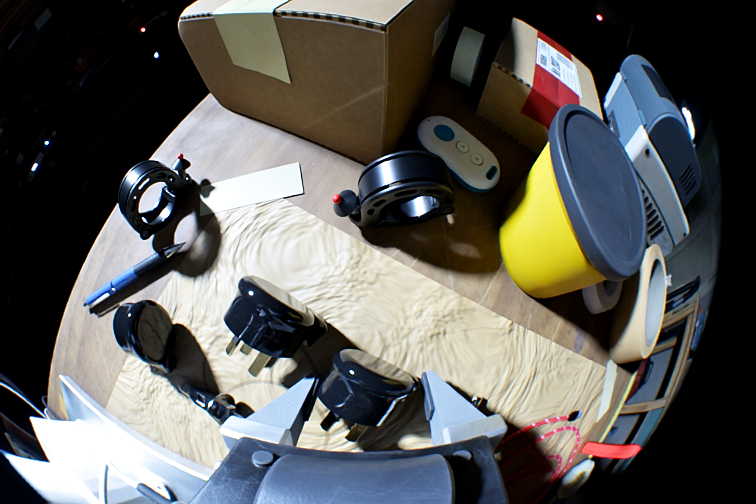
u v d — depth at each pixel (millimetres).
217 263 162
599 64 569
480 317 125
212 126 217
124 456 76
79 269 1171
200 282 158
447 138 166
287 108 170
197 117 227
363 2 93
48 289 1139
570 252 73
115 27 1191
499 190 157
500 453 74
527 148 164
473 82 204
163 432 108
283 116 182
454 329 126
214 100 234
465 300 131
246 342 104
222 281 156
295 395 96
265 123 208
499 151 169
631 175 58
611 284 93
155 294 158
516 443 73
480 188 151
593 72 650
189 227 177
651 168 60
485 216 151
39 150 781
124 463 68
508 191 155
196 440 107
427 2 108
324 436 107
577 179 66
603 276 58
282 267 156
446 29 178
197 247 169
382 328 133
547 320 112
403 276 144
